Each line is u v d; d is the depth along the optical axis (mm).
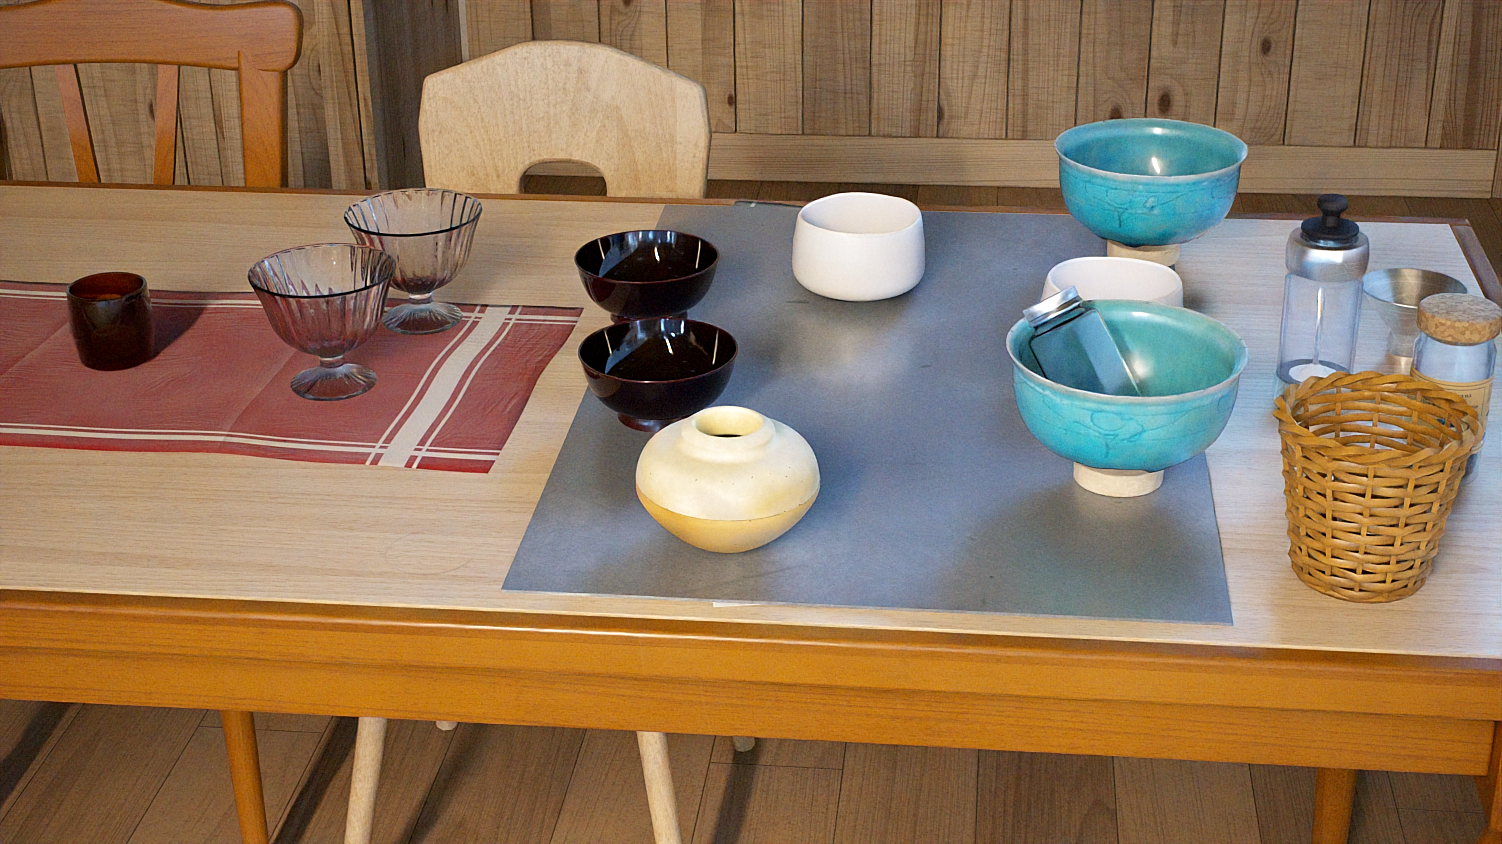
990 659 1455
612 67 2341
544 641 1487
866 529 1595
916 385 1818
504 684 1583
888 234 1935
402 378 1849
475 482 1676
